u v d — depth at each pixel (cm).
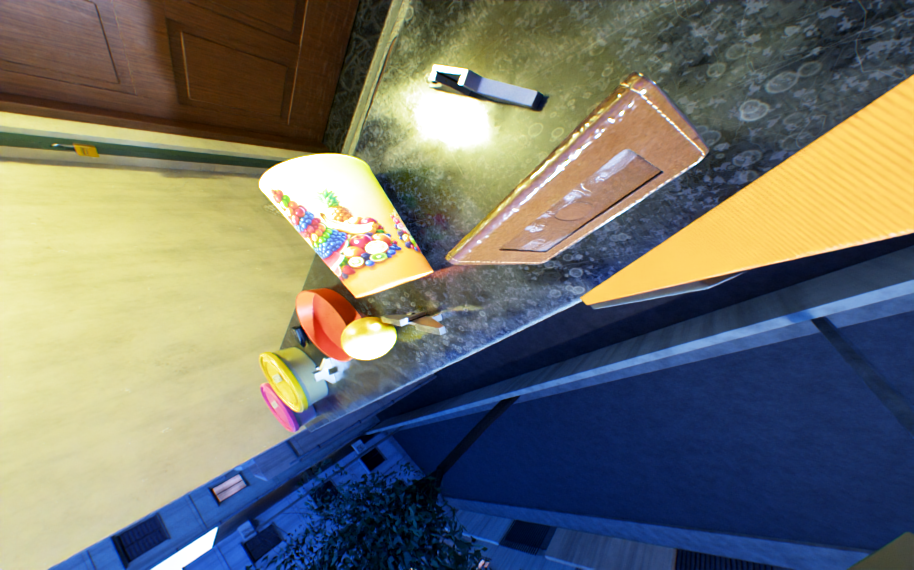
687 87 11.3
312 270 38.7
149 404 69.5
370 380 40.9
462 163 18.7
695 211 12.6
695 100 11.4
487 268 20.7
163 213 109.5
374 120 21.9
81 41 94.2
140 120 115.4
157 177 120.8
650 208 13.6
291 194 18.7
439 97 17.9
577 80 13.4
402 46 18.1
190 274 97.1
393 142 21.6
